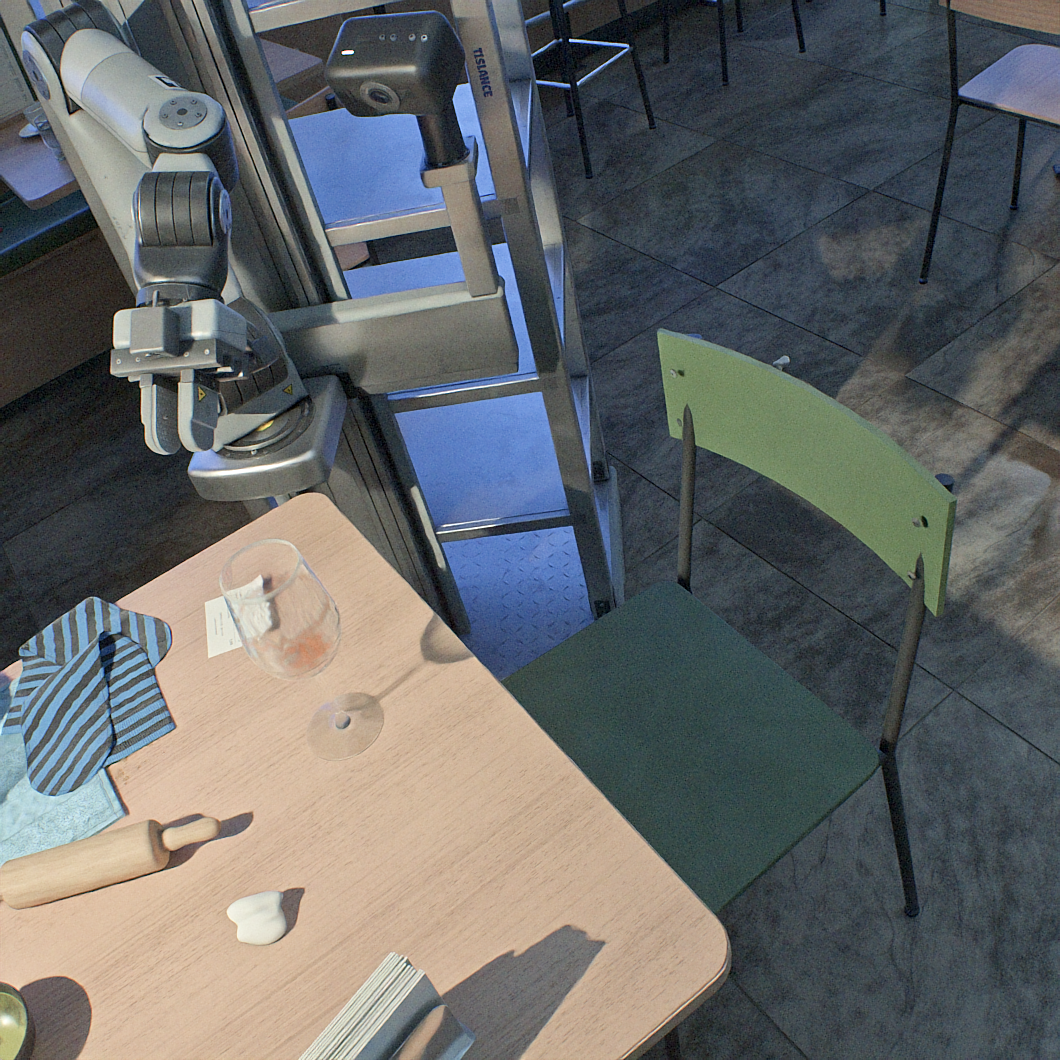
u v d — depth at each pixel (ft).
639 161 10.630
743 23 12.824
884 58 11.344
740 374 3.599
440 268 5.456
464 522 5.295
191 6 3.394
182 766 3.022
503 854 2.619
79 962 2.625
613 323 8.637
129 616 3.516
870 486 3.308
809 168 9.846
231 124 3.692
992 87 7.209
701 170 10.231
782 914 4.865
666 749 3.895
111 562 7.698
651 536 6.790
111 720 3.187
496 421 5.847
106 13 3.149
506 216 4.059
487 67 3.658
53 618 7.381
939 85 10.632
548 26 12.479
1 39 7.565
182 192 2.694
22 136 7.422
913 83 10.766
